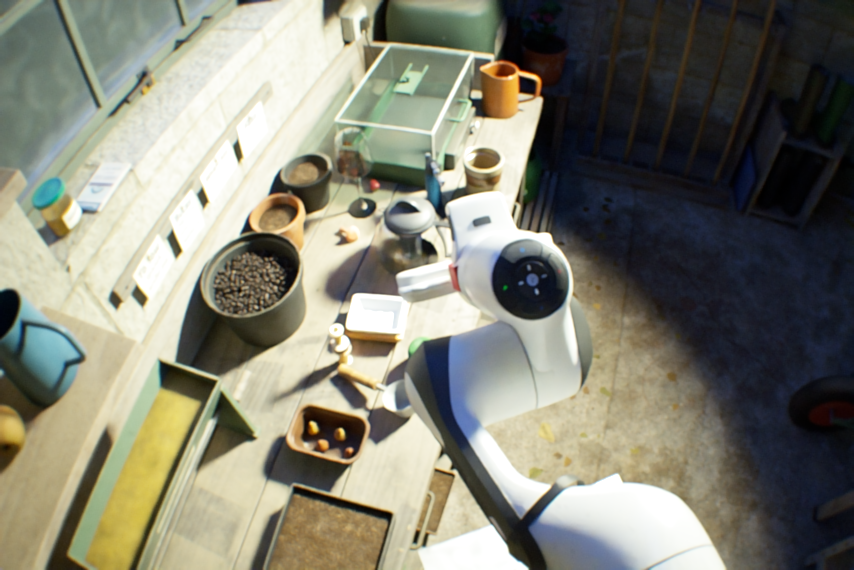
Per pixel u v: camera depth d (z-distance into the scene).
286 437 1.094
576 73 2.655
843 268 2.404
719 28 2.201
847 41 1.971
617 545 0.373
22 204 0.794
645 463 1.906
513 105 1.628
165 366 0.905
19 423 0.580
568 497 0.418
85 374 0.666
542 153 2.830
